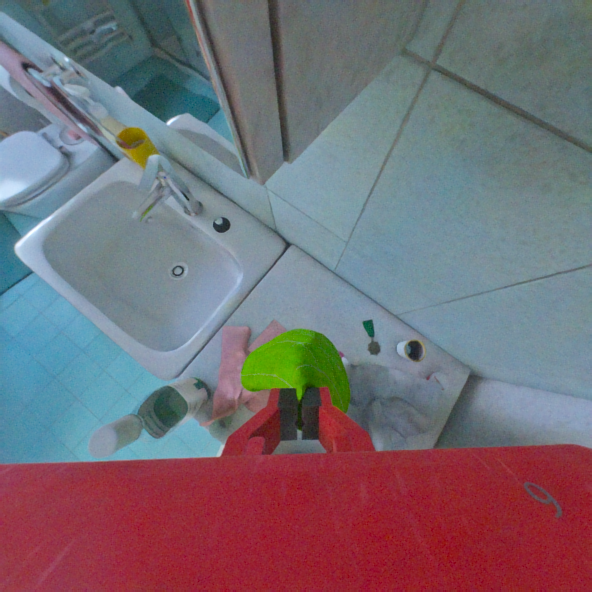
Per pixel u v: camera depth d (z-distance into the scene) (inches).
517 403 15.23
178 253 26.39
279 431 3.55
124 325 19.61
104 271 24.69
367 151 8.10
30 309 50.51
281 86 2.68
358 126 7.52
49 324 49.86
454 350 18.28
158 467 2.10
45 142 41.35
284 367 5.34
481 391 18.36
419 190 8.06
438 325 16.30
